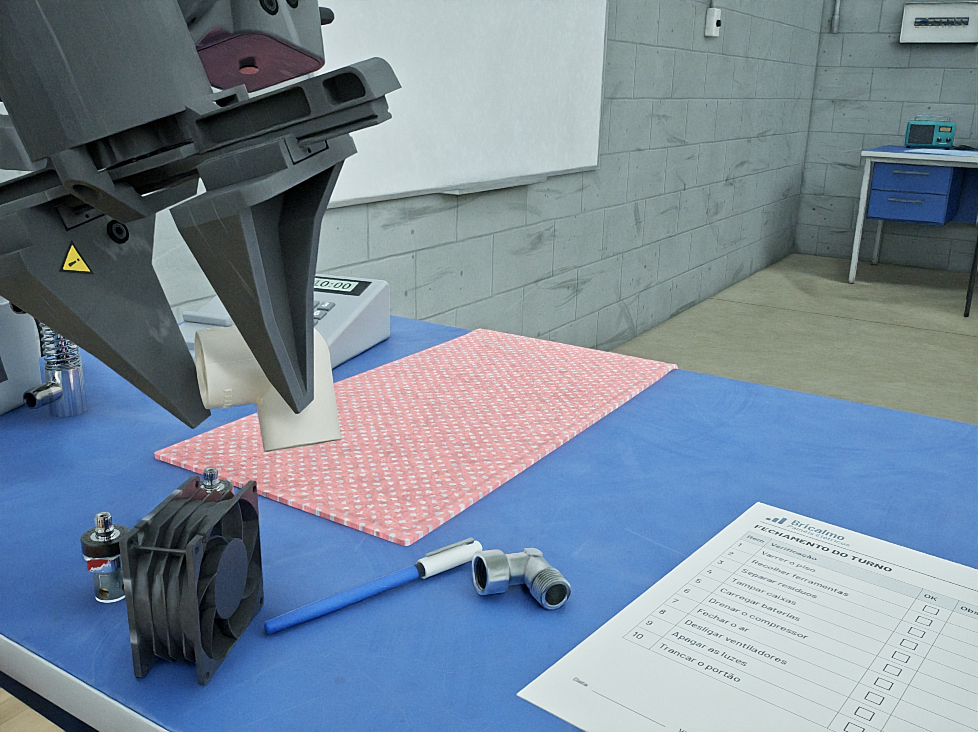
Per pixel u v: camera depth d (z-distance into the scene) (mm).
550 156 2983
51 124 246
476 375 946
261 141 254
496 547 604
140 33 246
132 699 447
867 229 5795
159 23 251
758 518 651
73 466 713
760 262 5435
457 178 2551
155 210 272
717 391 926
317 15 335
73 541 598
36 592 538
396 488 678
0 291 280
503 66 2647
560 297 3257
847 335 4045
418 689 460
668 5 3604
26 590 539
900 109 5524
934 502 684
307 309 288
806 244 6023
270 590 546
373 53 2159
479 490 678
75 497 661
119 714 444
